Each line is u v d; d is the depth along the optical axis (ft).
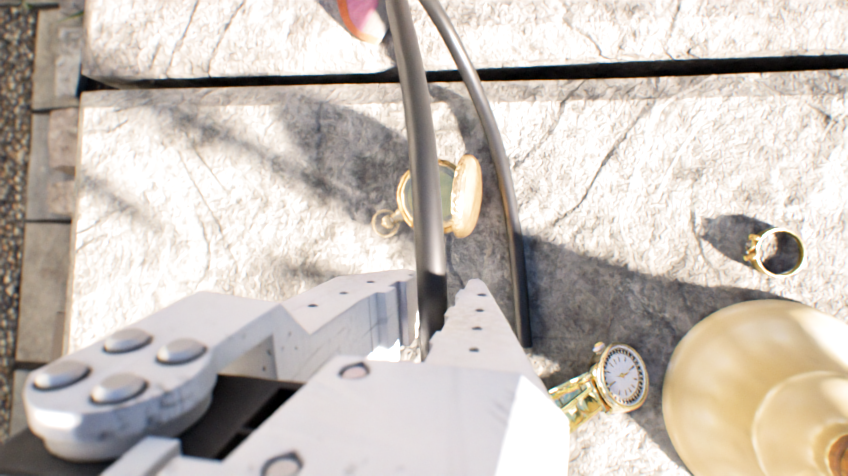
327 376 0.276
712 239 0.841
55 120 4.252
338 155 0.952
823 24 0.838
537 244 0.885
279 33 0.985
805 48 0.857
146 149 1.011
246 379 0.302
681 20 0.866
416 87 0.503
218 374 0.308
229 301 0.334
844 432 0.596
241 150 0.981
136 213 1.005
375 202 0.936
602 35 0.896
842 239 0.811
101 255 1.014
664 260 0.850
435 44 0.947
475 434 0.230
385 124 0.941
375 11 0.907
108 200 1.017
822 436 0.613
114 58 1.050
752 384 0.701
